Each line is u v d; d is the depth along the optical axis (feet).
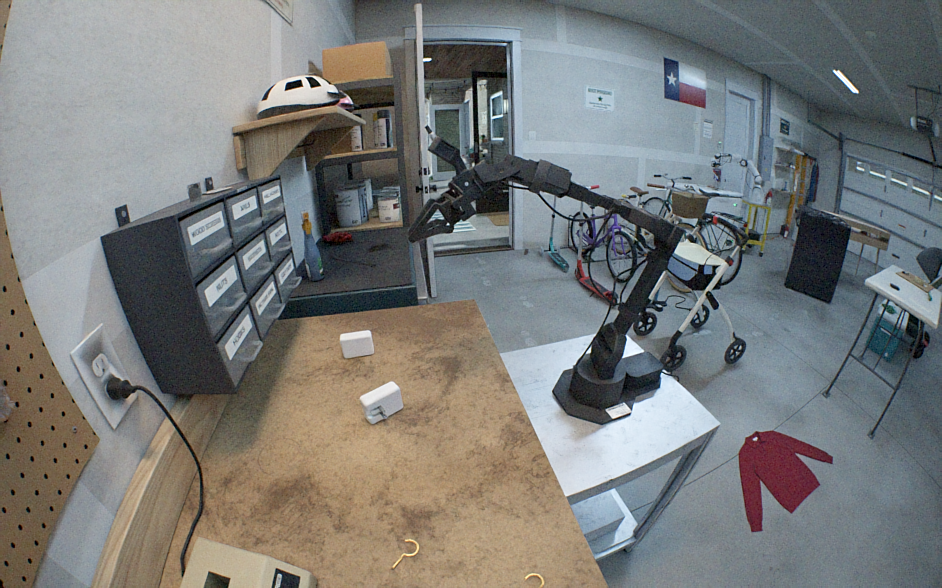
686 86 11.842
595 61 10.909
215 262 1.290
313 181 4.914
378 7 8.790
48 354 0.488
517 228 13.051
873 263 11.575
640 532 2.772
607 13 9.966
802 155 14.799
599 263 11.855
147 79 1.045
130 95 0.941
